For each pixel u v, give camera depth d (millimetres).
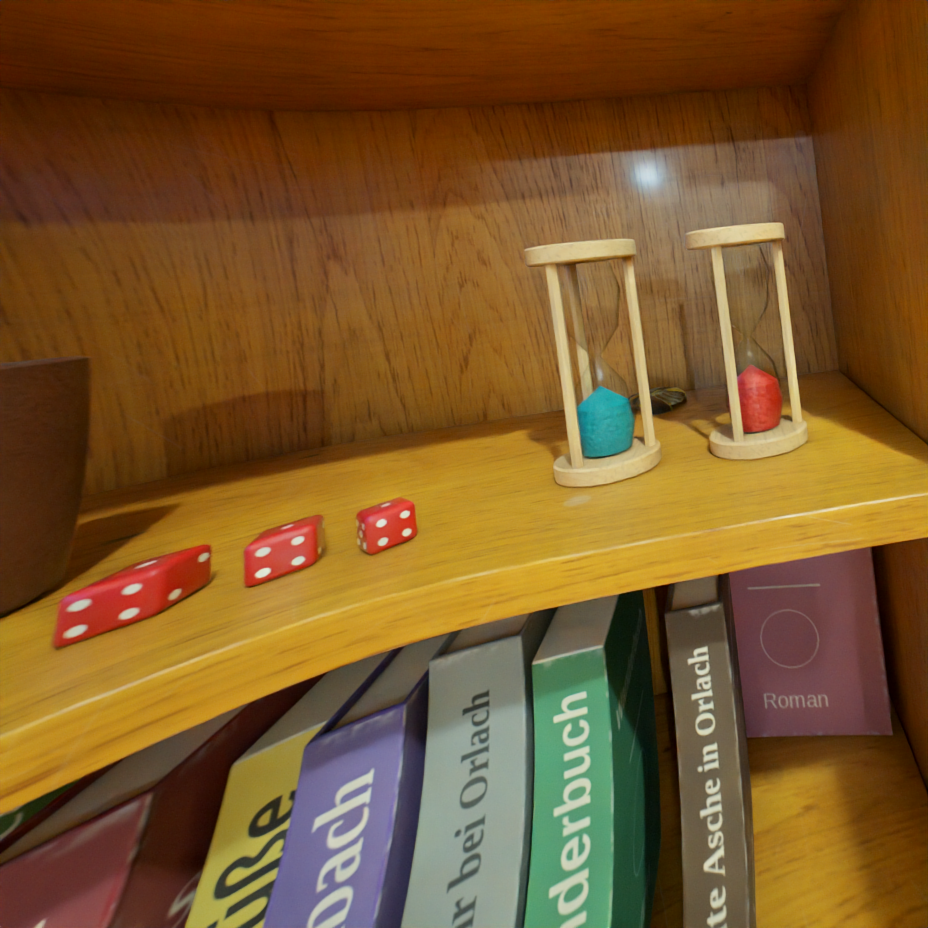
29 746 222
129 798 269
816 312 528
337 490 365
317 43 359
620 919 308
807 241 524
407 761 274
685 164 509
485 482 338
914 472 276
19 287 465
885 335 368
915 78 270
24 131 463
